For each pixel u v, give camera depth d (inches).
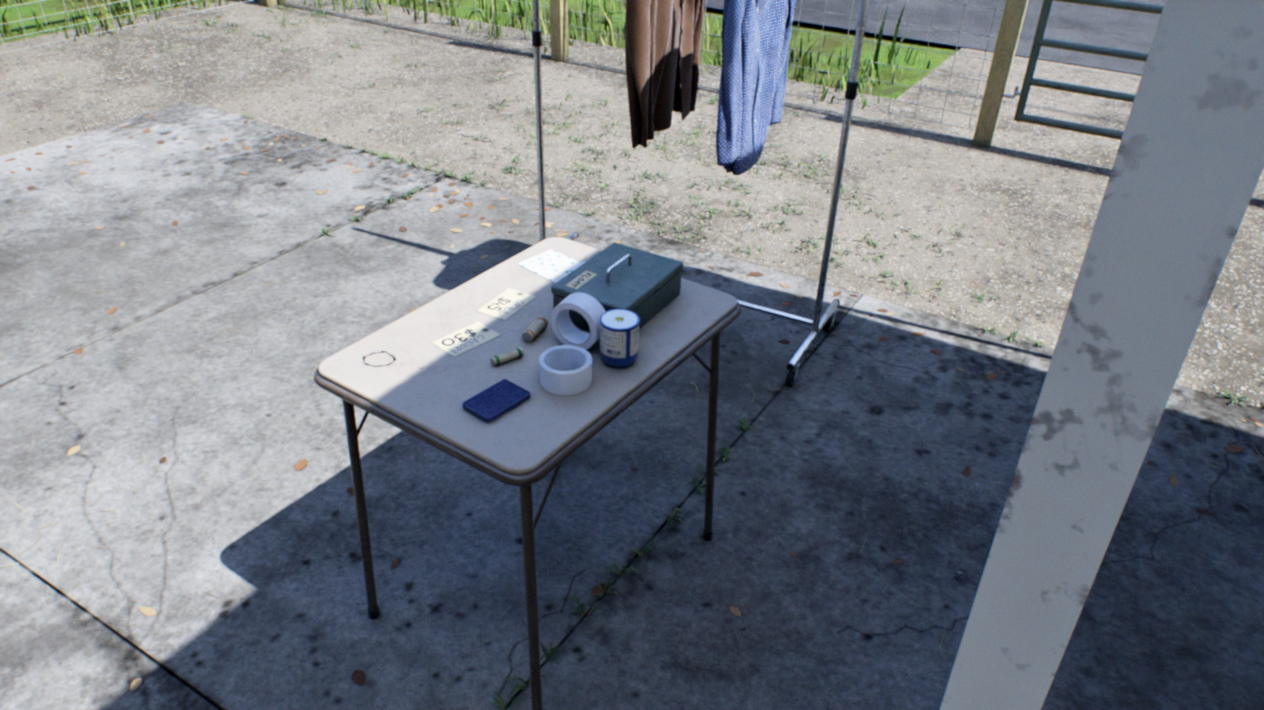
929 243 157.23
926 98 225.62
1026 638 12.00
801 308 137.50
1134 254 9.20
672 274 79.14
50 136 192.06
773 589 90.71
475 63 243.16
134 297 136.40
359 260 147.73
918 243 157.14
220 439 108.74
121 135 193.14
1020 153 194.74
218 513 98.21
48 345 125.05
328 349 125.56
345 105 212.59
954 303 139.85
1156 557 95.42
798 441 110.56
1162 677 82.81
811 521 98.95
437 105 213.88
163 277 141.72
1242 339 132.61
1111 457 10.28
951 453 109.20
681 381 120.75
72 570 91.02
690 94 124.35
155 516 97.64
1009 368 124.88
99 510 98.24
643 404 116.28
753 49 106.79
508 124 203.81
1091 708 79.93
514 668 82.27
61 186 170.20
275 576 90.88
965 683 12.90
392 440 109.21
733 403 116.84
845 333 131.72
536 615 70.65
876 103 221.53
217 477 103.06
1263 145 8.21
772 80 115.90
